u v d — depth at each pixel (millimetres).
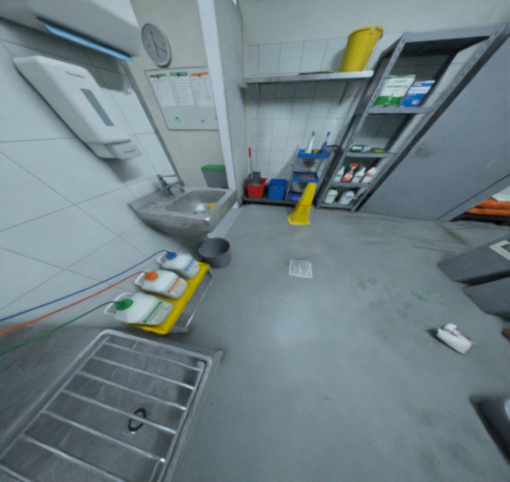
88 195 471
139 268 717
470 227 1804
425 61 1162
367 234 1691
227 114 1256
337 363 778
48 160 378
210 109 1688
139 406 566
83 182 453
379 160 1795
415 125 1477
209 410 650
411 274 1239
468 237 1645
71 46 376
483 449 571
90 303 541
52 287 435
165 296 749
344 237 1647
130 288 692
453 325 879
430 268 1291
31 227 374
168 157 745
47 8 279
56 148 387
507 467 541
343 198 2065
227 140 1428
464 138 1238
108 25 356
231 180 1808
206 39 942
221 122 1311
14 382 386
